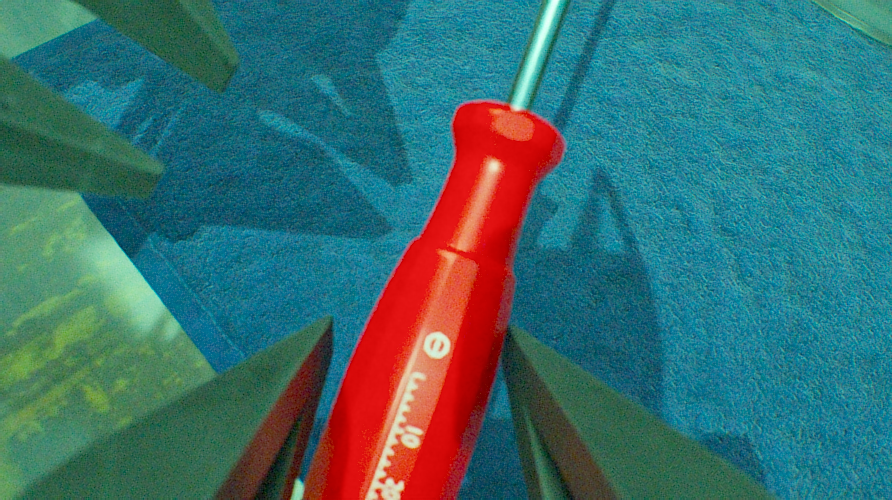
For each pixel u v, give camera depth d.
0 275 0.209
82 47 0.249
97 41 0.251
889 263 0.241
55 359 0.199
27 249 0.214
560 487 0.105
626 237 0.235
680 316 0.223
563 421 0.094
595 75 0.269
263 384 0.095
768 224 0.244
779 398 0.213
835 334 0.226
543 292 0.221
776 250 0.239
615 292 0.224
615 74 0.271
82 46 0.249
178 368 0.201
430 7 0.277
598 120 0.258
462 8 0.279
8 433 0.188
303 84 0.252
